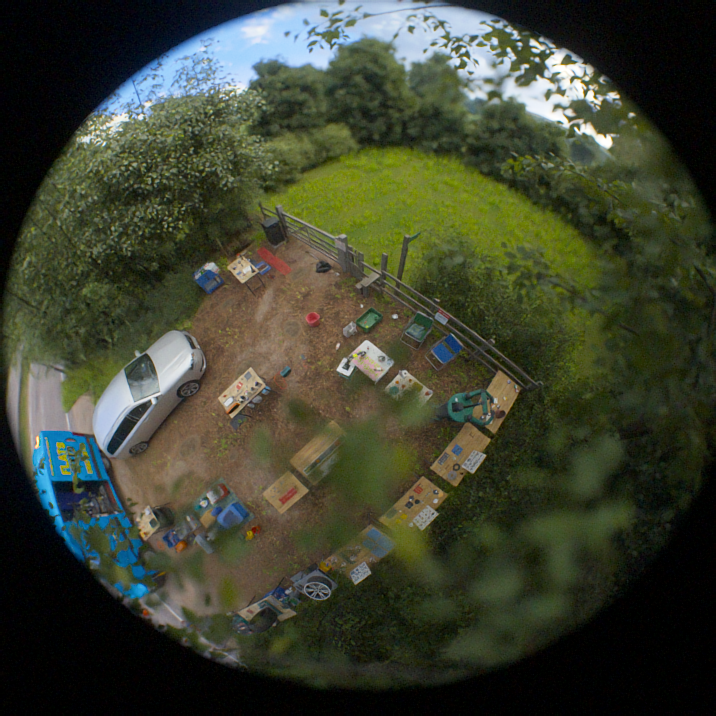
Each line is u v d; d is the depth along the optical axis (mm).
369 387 727
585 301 1397
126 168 1557
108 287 3026
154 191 2524
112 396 2972
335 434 646
